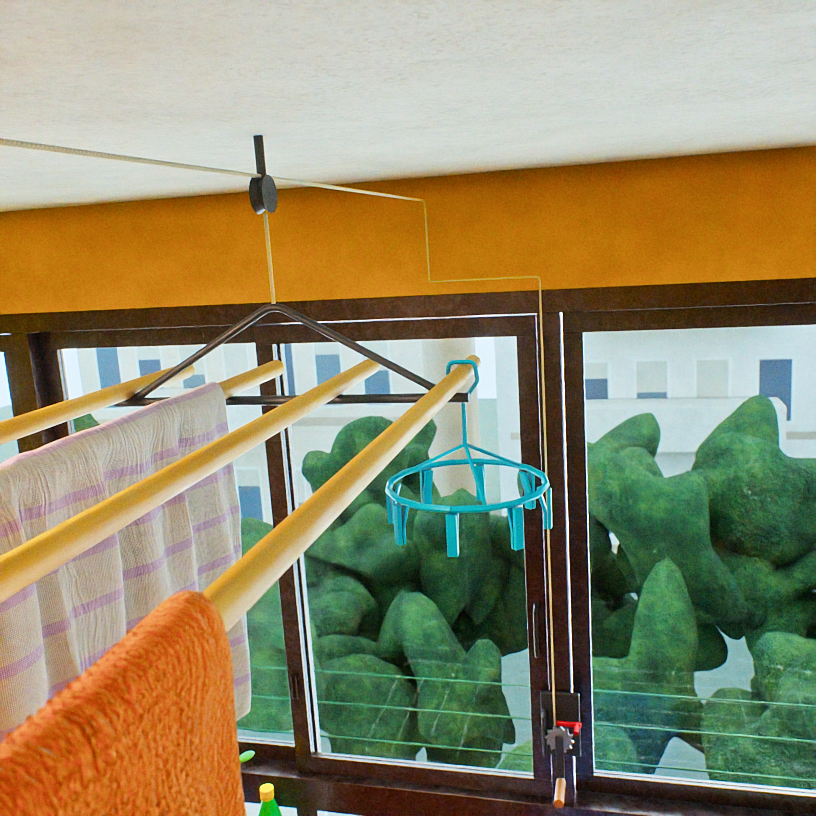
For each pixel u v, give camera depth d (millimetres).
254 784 2146
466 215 1743
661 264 1669
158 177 1359
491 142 1148
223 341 983
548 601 1867
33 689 620
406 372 936
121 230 1940
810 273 1607
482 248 1748
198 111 740
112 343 2055
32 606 621
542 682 1920
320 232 1826
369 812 2078
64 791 255
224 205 1867
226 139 941
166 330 2013
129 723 289
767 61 672
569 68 649
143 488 562
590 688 1931
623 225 1672
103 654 730
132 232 1935
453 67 616
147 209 1914
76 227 1967
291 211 1832
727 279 1645
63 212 1967
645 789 1948
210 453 651
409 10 454
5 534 608
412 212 1769
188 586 865
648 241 1666
